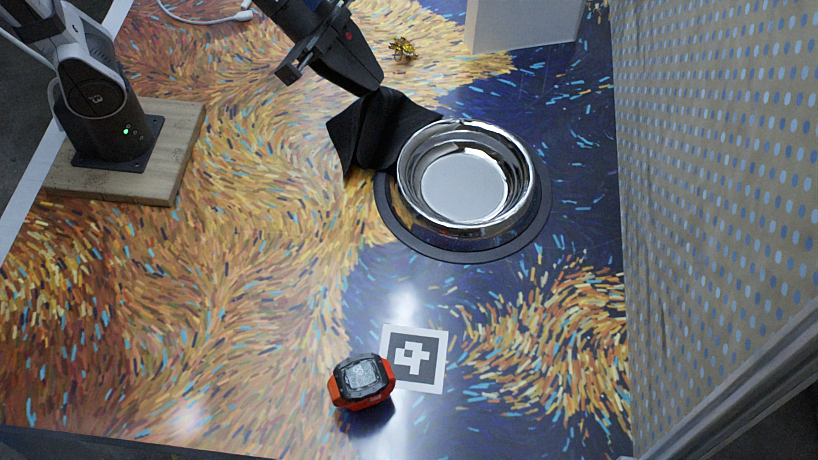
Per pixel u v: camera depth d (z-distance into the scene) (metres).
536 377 0.733
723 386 0.451
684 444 0.507
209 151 0.890
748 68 0.514
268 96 0.942
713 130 0.571
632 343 0.736
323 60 0.735
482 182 0.867
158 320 0.763
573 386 0.728
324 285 0.788
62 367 0.733
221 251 0.811
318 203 0.849
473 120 0.879
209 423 0.703
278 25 0.734
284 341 0.751
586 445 0.695
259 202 0.849
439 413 0.711
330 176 0.871
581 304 0.779
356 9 1.038
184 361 0.738
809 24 0.430
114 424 0.701
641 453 0.666
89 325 0.759
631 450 0.693
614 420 0.709
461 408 0.714
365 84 0.766
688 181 0.617
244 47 0.992
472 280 0.794
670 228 0.653
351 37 0.765
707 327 0.539
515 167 0.862
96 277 0.791
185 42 0.996
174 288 0.784
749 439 1.617
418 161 0.875
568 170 0.880
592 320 0.769
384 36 1.007
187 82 0.954
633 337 0.734
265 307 0.773
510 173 0.869
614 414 0.712
